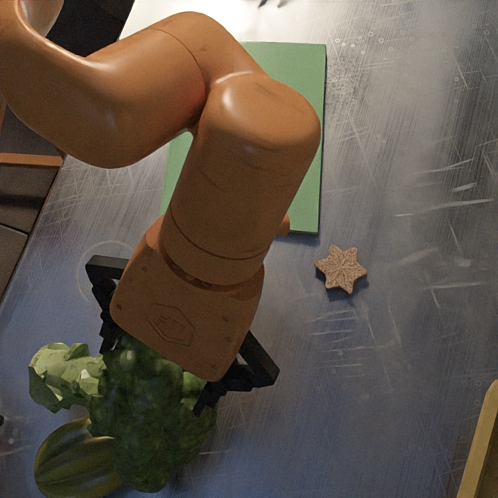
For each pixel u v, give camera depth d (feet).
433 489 2.570
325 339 2.825
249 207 1.741
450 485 2.567
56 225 3.179
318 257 2.957
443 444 2.621
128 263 2.086
